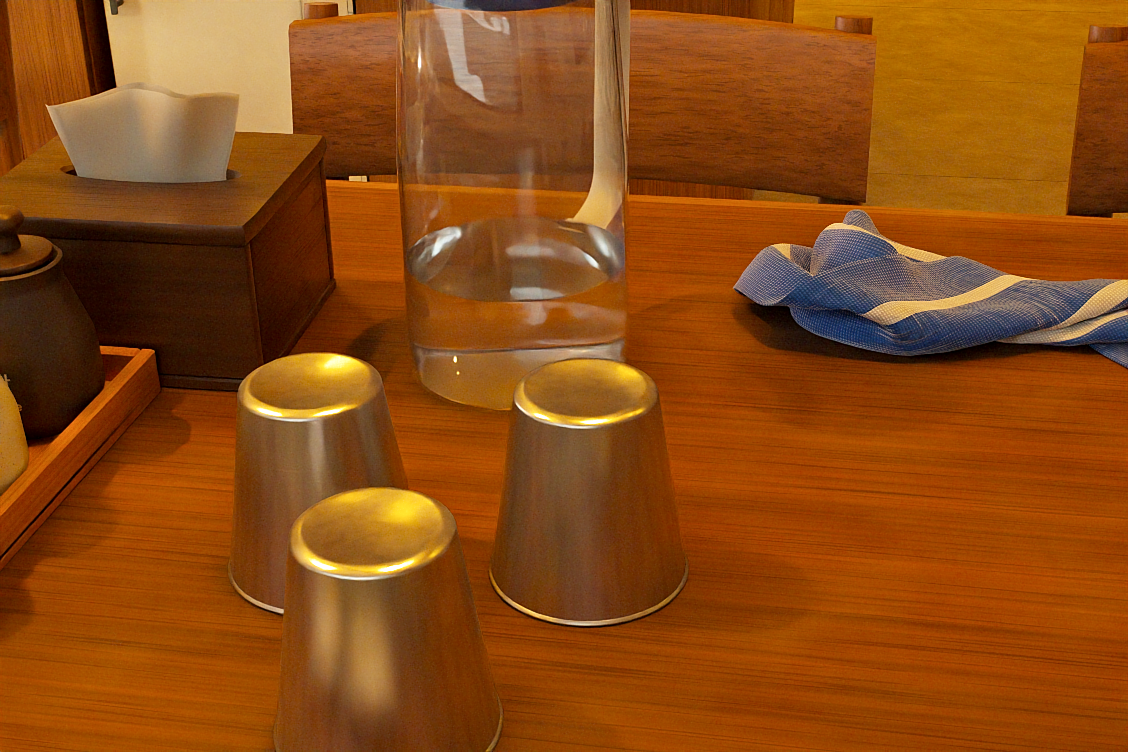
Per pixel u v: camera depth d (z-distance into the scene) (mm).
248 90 2558
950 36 3835
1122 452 685
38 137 2627
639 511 575
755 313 813
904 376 750
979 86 3492
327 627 488
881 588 601
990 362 761
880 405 726
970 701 543
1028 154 3113
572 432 560
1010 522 639
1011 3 4085
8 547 626
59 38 2539
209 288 725
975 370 754
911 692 548
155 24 2535
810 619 585
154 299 733
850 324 773
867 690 549
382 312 822
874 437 701
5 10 1248
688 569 613
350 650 488
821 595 598
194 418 727
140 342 745
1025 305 771
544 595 584
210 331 736
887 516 645
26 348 675
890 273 777
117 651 576
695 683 554
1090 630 576
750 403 730
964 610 588
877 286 768
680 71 1082
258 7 2491
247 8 2495
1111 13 3985
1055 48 3731
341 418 571
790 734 530
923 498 656
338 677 493
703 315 812
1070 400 727
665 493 586
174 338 741
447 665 500
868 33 1051
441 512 508
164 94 736
